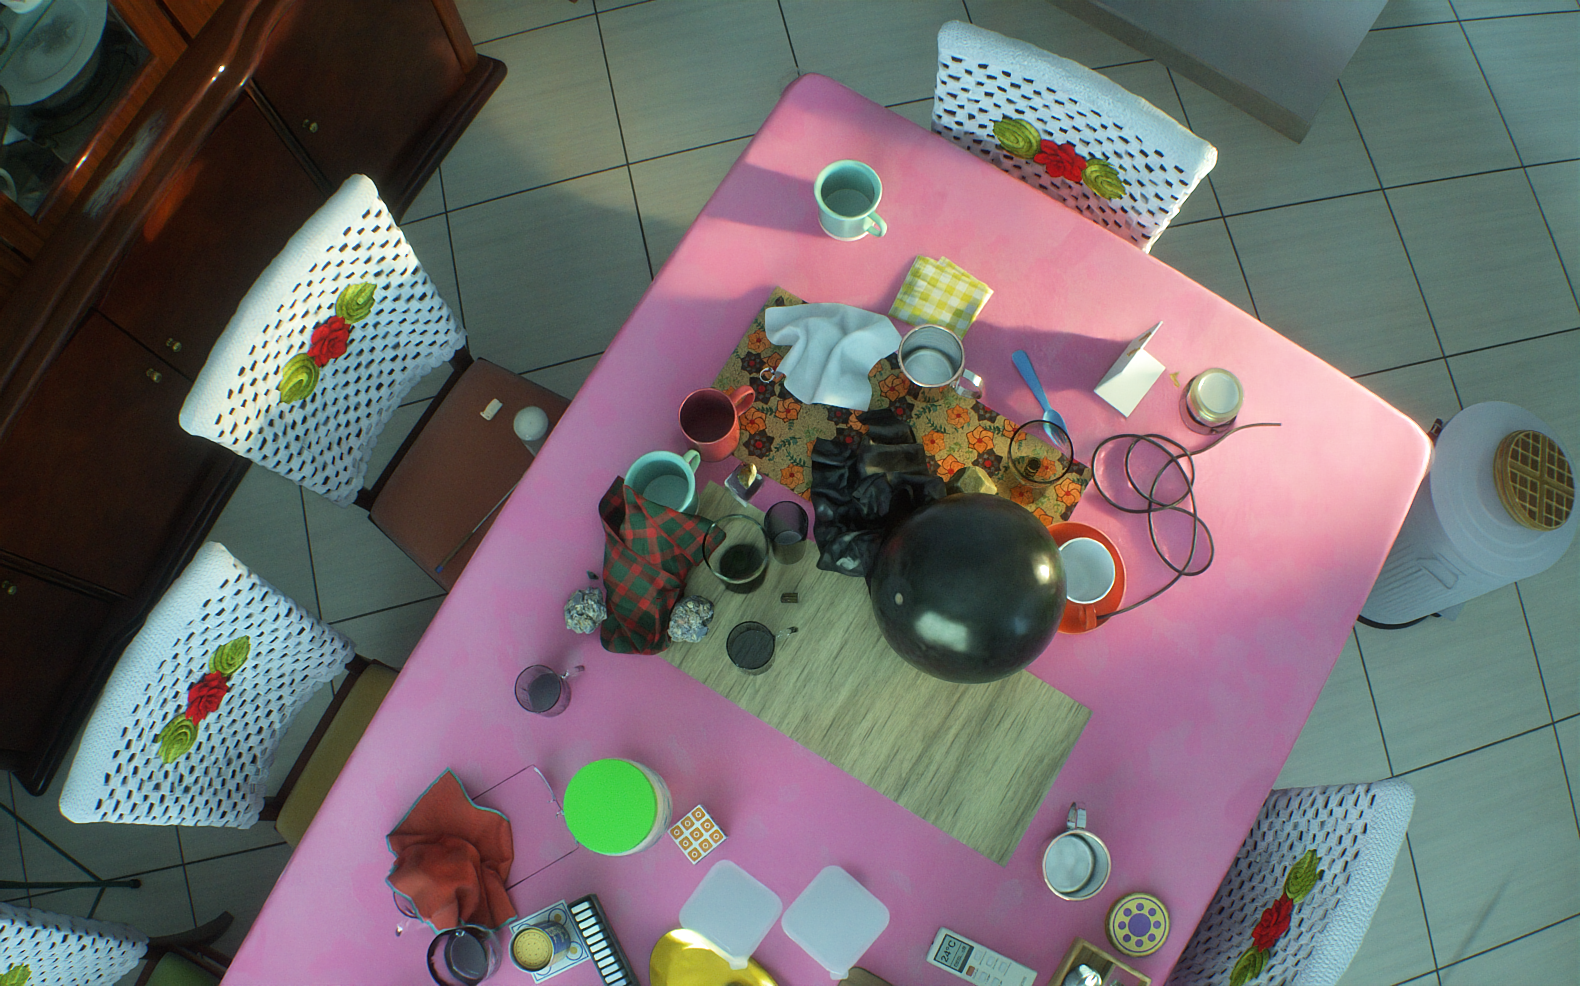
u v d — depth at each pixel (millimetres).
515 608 1884
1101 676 1871
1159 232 1998
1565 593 2675
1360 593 1875
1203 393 1857
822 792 1843
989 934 1809
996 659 1679
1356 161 2849
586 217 2816
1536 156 2861
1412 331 2777
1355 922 1612
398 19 2432
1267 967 1733
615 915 1813
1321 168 2845
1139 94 2873
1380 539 1890
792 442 1924
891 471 1851
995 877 1823
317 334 1897
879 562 1722
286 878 1802
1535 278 2804
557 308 2779
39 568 2241
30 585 2281
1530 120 2879
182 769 1859
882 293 1969
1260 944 1774
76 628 2505
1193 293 1955
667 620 1867
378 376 2227
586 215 2817
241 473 2689
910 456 1895
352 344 2011
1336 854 1719
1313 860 1774
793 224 1988
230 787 1998
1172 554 1901
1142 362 1947
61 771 2604
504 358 2760
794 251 1981
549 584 1892
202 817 1931
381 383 2162
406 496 2220
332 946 1801
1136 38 2853
